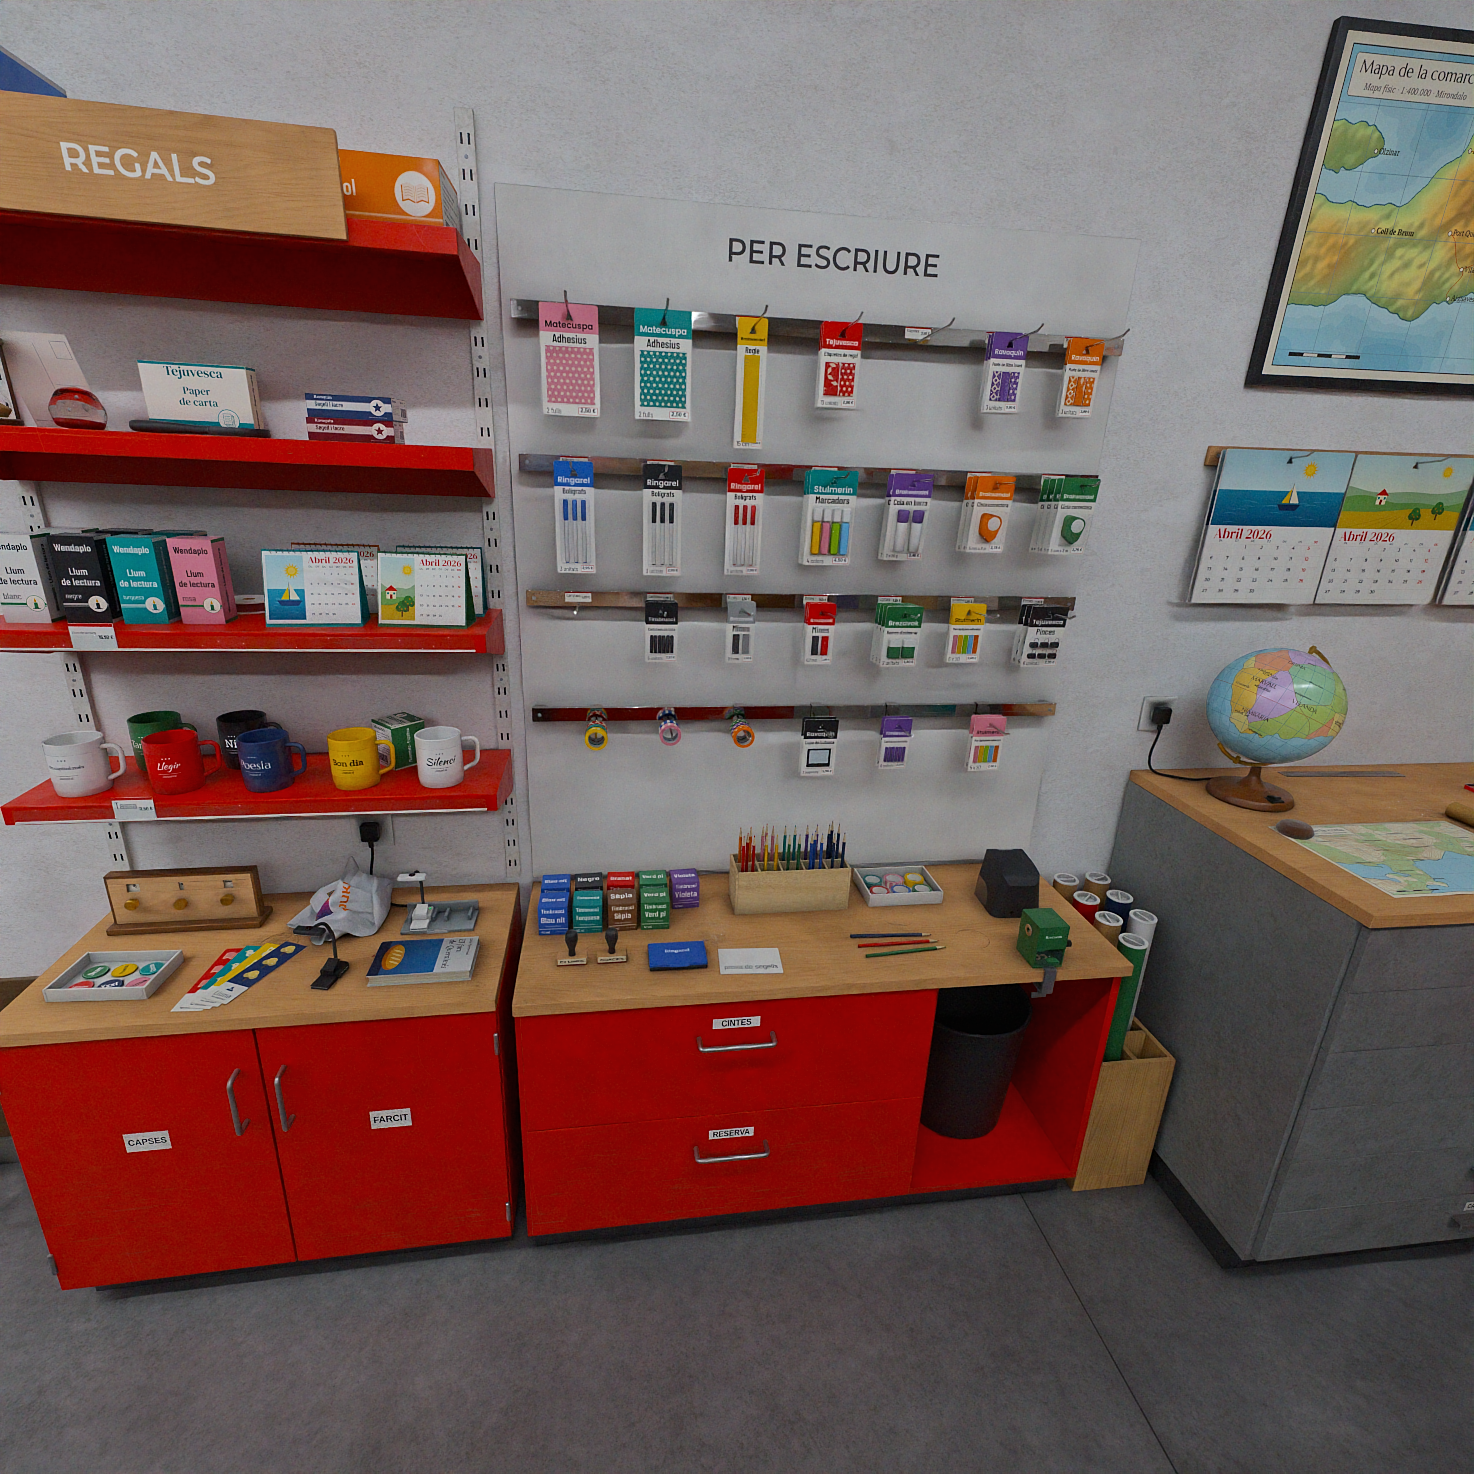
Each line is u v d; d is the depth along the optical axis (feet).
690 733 5.663
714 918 5.498
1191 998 5.725
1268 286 5.273
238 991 4.593
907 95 4.615
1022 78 4.675
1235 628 6.108
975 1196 5.983
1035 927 5.045
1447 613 6.347
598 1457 4.377
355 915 5.163
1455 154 5.125
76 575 4.241
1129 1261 5.566
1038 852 6.535
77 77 4.062
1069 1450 4.499
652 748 5.658
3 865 5.311
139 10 4.013
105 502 4.695
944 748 6.013
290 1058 4.561
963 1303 5.238
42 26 3.983
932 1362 4.893
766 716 5.577
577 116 4.413
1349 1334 5.177
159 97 4.131
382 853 5.680
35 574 4.200
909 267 4.862
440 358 4.700
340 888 5.211
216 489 4.756
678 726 5.374
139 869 5.456
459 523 5.019
